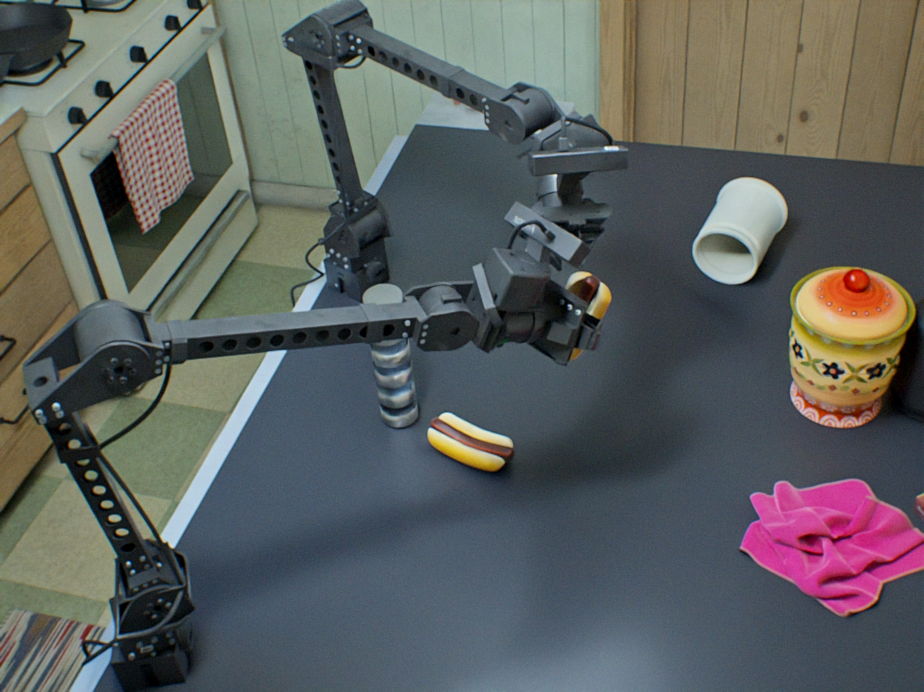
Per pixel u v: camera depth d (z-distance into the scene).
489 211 2.354
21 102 2.587
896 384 1.838
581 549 1.689
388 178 2.470
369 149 3.555
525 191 2.400
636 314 2.081
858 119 3.130
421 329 1.393
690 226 2.271
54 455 2.986
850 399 1.786
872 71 3.034
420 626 1.606
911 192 2.310
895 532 1.658
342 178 1.942
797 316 1.752
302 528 1.753
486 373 1.988
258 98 3.552
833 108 3.131
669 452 1.822
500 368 1.995
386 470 1.832
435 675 1.546
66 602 2.628
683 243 2.231
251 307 3.397
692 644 1.556
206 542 1.744
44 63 2.717
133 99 2.861
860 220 2.251
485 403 1.932
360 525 1.750
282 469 1.848
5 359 2.636
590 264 2.200
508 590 1.642
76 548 2.747
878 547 1.651
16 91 2.628
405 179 2.463
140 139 2.803
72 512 2.834
